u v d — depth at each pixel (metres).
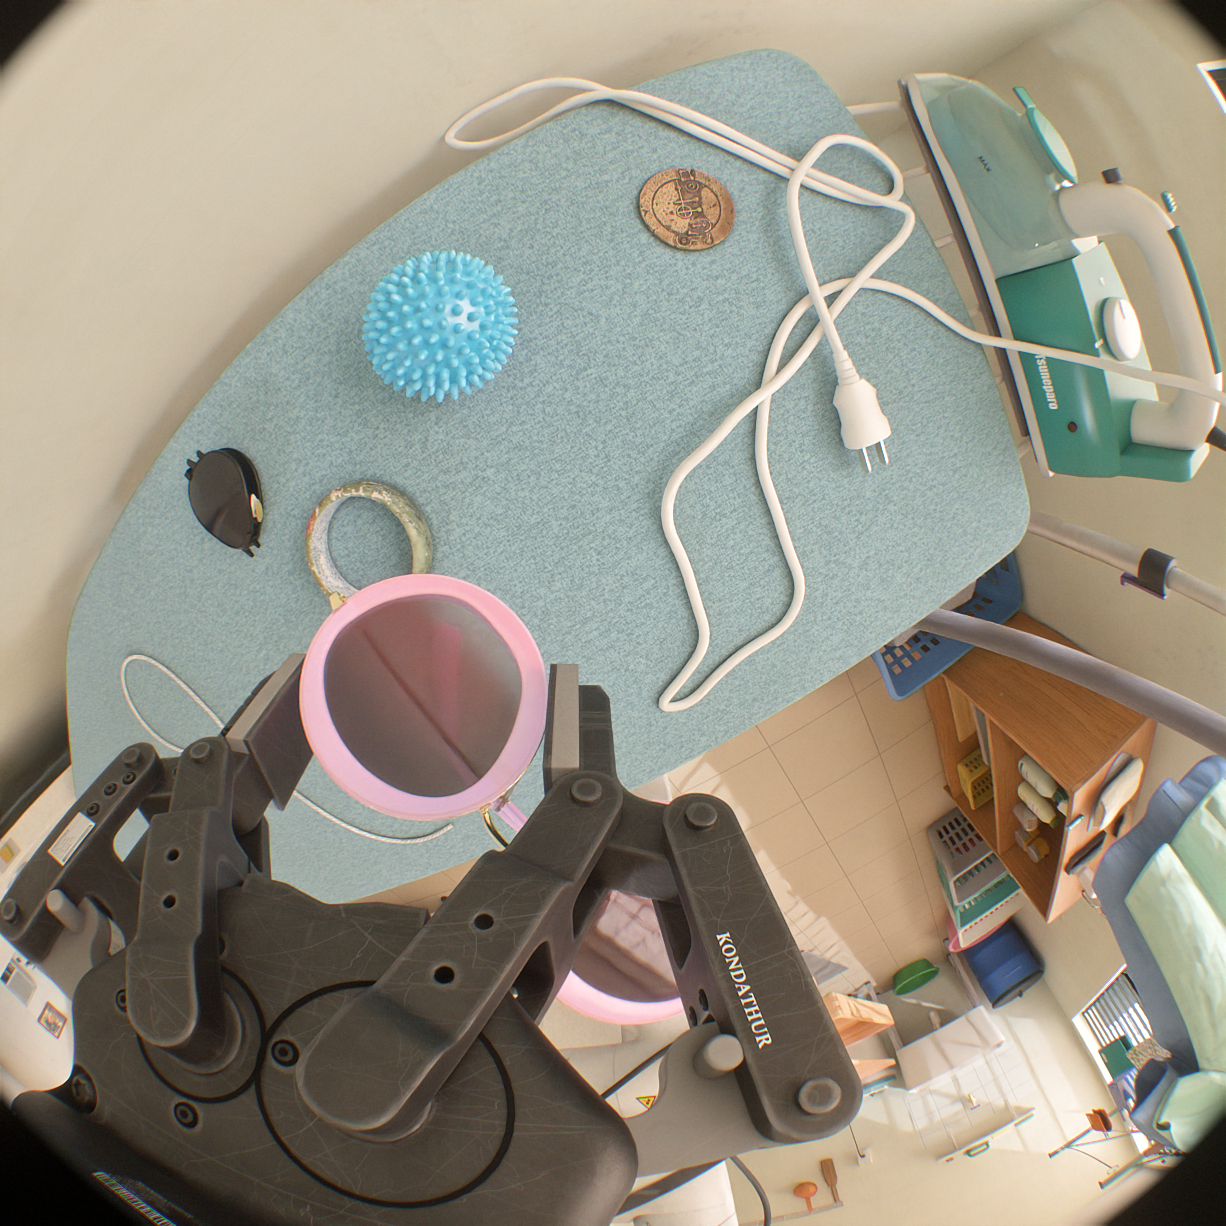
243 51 0.065
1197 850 0.273
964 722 1.311
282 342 0.213
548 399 0.237
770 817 1.483
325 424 0.231
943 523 0.271
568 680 0.109
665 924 0.073
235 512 0.224
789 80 0.175
